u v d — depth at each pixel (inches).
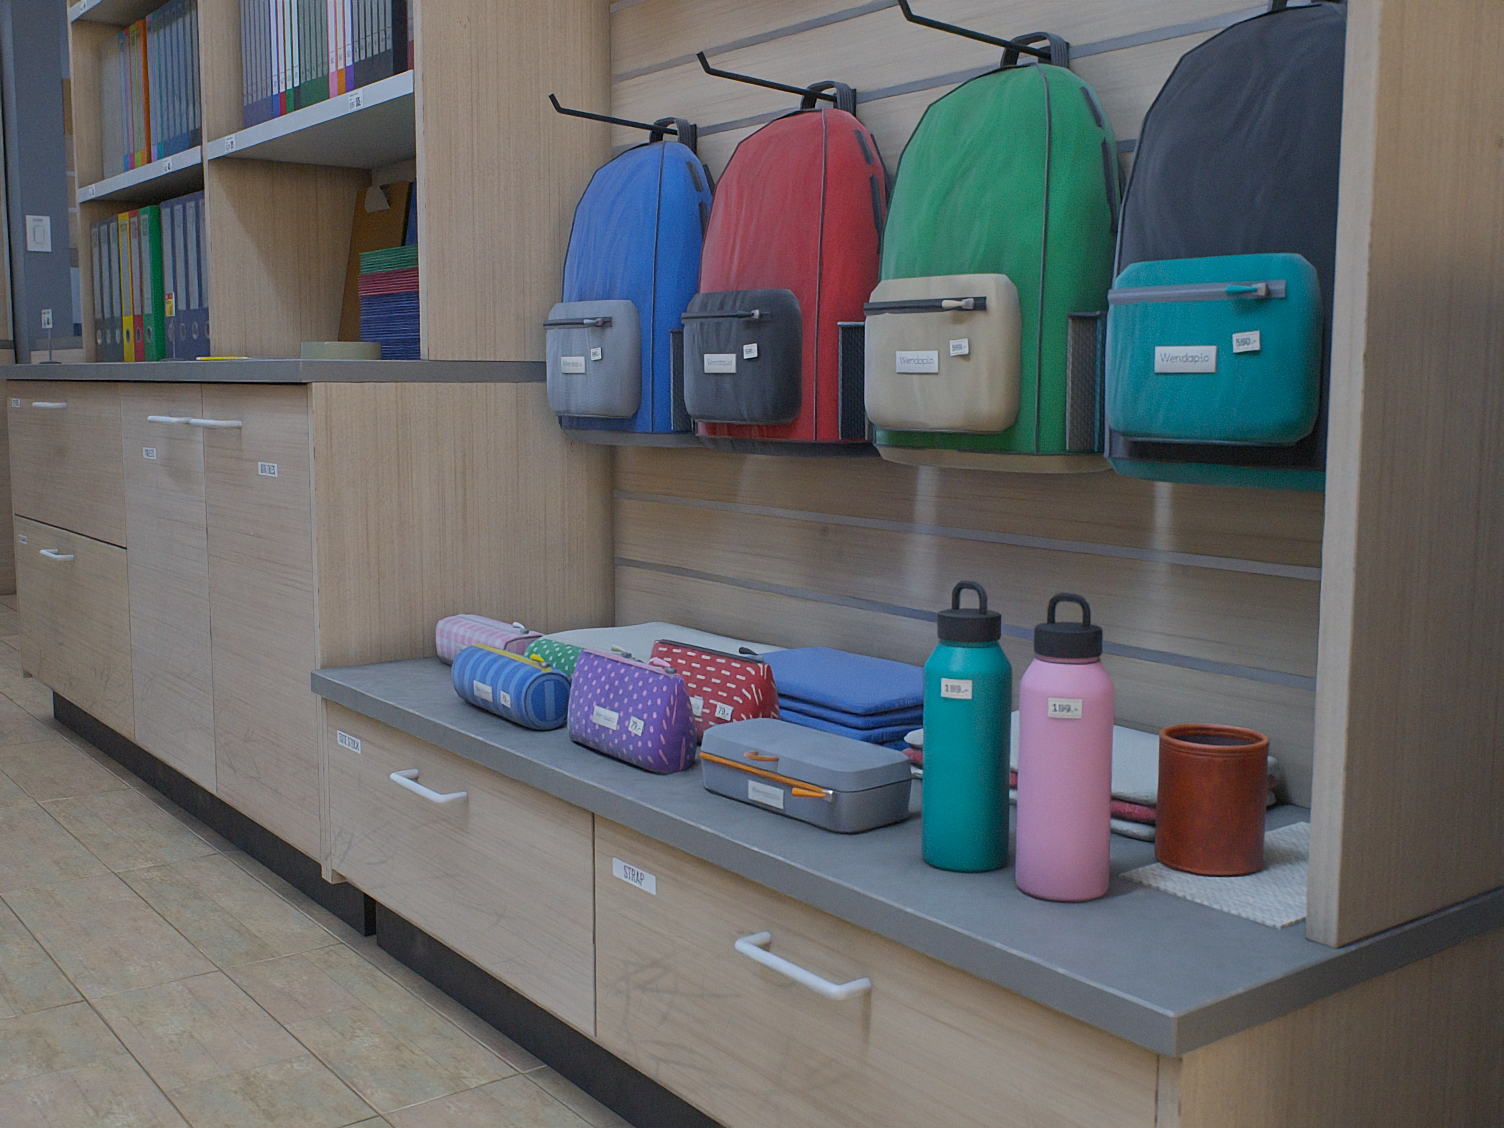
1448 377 43.02
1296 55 49.51
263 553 88.02
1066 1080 41.72
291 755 86.63
